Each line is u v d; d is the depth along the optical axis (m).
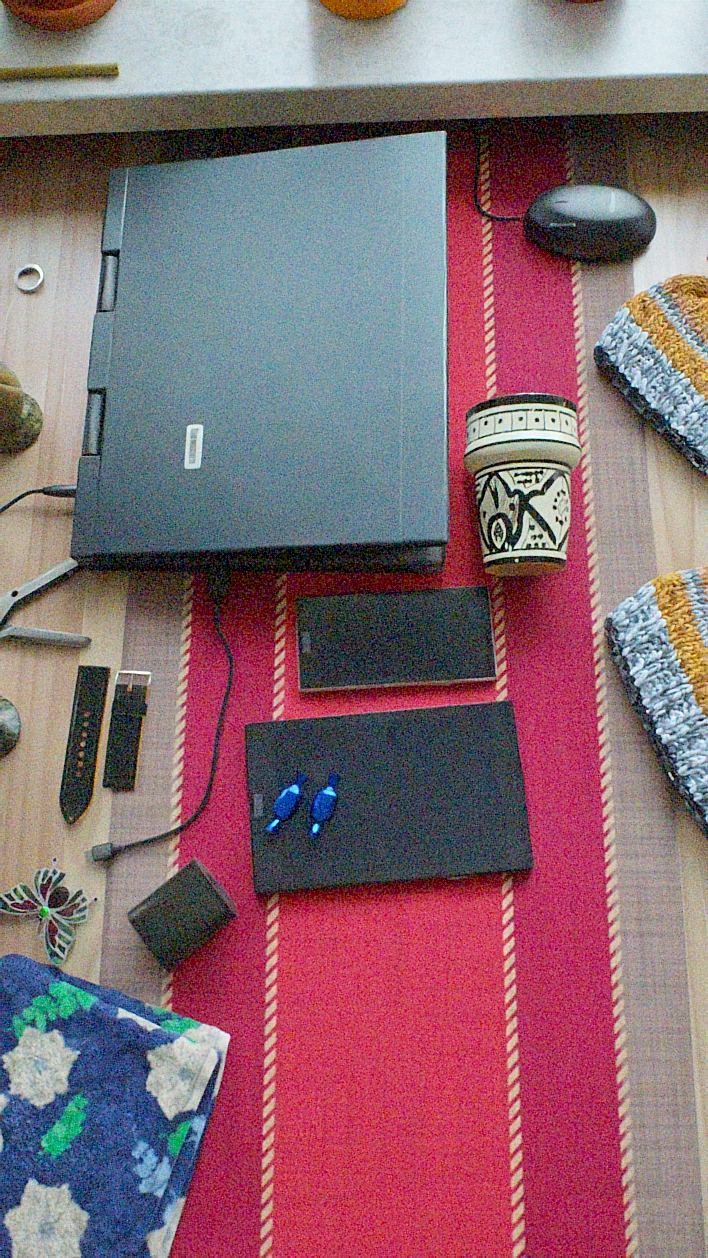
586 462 0.685
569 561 0.667
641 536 0.668
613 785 0.627
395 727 0.631
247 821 0.630
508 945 0.604
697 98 0.695
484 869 0.606
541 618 0.657
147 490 0.644
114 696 0.649
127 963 0.609
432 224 0.655
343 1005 0.599
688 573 0.640
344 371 0.639
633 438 0.688
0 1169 0.568
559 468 0.616
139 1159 0.565
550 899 0.610
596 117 0.760
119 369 0.673
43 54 0.698
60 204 0.759
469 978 0.600
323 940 0.609
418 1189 0.571
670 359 0.677
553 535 0.611
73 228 0.753
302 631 0.651
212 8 0.704
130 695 0.649
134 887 0.621
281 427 0.637
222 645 0.661
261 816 0.618
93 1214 0.557
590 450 0.687
